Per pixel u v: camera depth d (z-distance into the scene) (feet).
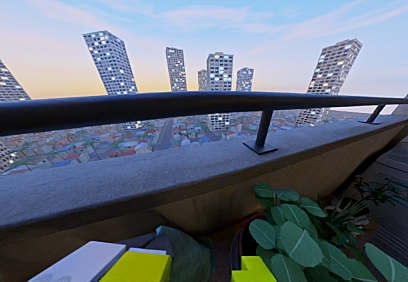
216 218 0.817
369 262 1.977
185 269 0.455
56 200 0.369
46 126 0.297
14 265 0.403
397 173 1.652
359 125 1.274
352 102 0.839
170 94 0.389
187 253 0.461
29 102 0.270
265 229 0.406
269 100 0.528
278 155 0.644
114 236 0.527
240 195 0.751
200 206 0.646
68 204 0.354
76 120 0.314
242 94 0.479
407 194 1.574
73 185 0.442
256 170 0.584
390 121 1.493
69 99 0.300
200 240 0.768
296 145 0.766
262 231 0.401
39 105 0.273
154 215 0.546
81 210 0.345
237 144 0.816
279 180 0.868
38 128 0.296
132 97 0.350
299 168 0.902
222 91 0.460
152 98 0.366
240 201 0.803
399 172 1.632
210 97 0.429
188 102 0.407
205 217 0.745
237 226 0.906
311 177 1.185
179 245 0.421
